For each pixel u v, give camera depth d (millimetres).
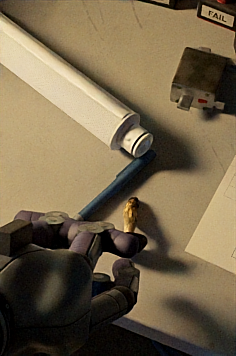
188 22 998
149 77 958
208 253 849
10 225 656
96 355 1295
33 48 920
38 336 637
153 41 983
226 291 830
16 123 925
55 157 904
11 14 1001
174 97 934
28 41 925
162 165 900
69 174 894
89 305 663
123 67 964
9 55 928
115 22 997
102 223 748
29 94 944
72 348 665
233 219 868
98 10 1006
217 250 850
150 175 894
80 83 898
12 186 886
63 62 916
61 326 637
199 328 811
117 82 954
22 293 633
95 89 895
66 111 910
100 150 909
